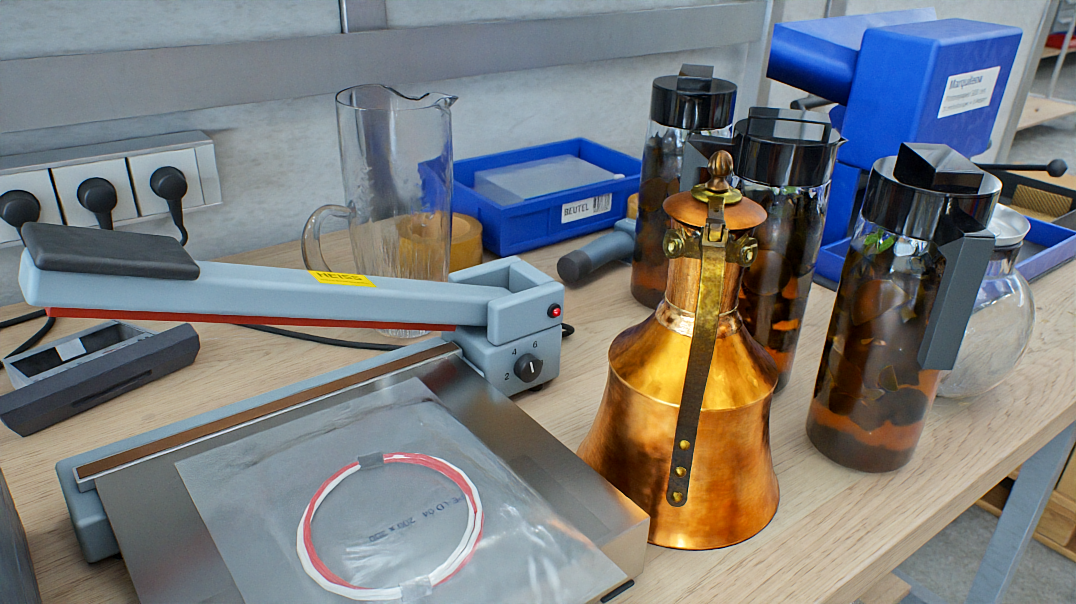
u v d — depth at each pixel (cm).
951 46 90.5
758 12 140.2
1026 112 501.3
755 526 60.4
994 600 133.8
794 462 68.4
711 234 50.3
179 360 76.9
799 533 60.8
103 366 71.5
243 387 75.5
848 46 97.3
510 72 120.5
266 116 100.3
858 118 98.8
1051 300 98.2
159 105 86.2
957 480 67.0
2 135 83.9
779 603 54.7
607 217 111.9
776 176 65.3
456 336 73.5
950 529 188.1
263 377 77.1
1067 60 766.0
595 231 112.4
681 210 53.9
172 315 54.2
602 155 124.4
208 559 48.9
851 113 99.4
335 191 110.5
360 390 65.6
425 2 107.3
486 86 118.8
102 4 84.6
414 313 65.6
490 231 103.1
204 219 100.8
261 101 92.8
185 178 91.5
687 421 55.4
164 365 75.8
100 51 86.2
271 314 57.6
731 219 52.7
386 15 104.6
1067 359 85.5
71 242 48.5
